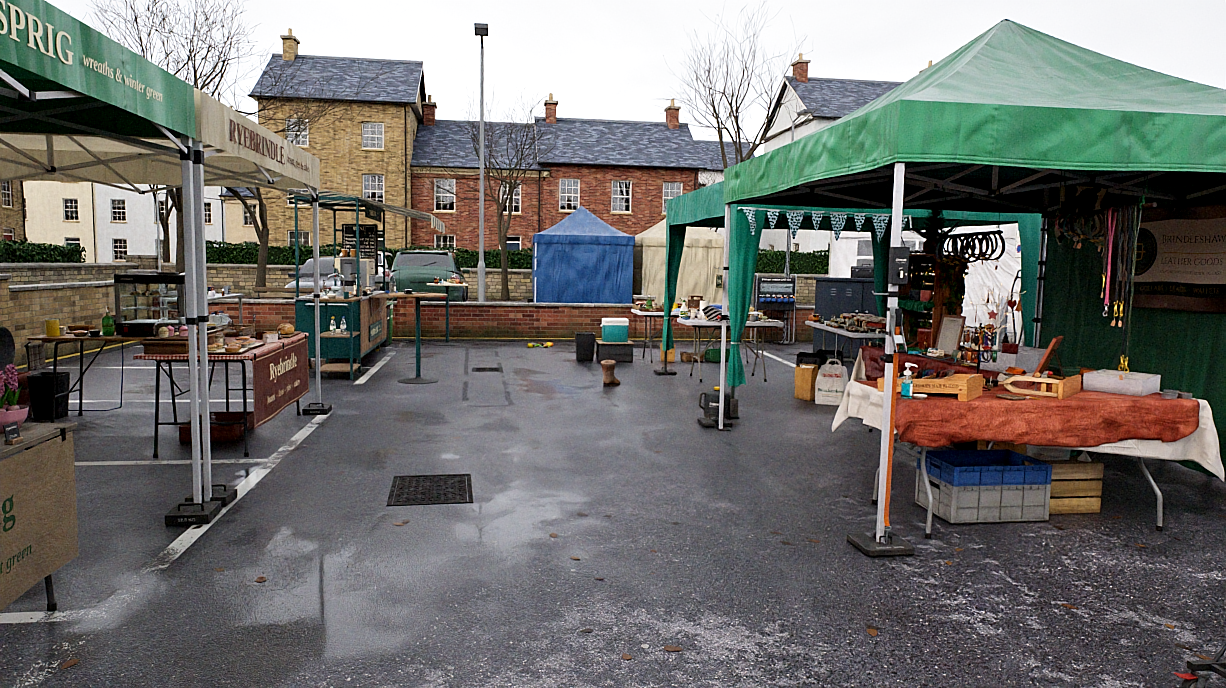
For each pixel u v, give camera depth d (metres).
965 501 4.532
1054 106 4.019
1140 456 4.353
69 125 4.154
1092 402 4.284
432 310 14.357
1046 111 3.996
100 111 4.209
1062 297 7.063
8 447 2.850
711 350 12.152
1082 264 6.824
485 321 14.506
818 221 7.452
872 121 4.166
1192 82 4.890
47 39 2.866
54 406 6.651
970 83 4.505
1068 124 4.029
